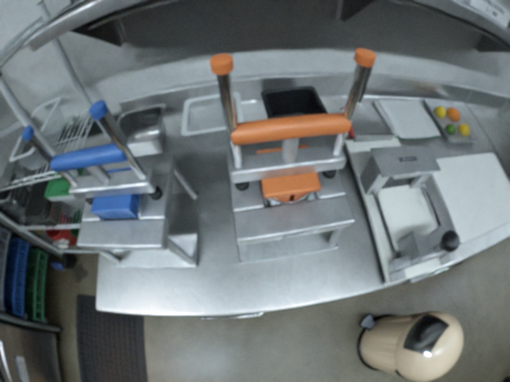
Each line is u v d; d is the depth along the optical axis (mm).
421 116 799
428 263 508
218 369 1100
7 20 279
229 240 590
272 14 588
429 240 453
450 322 666
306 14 594
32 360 647
